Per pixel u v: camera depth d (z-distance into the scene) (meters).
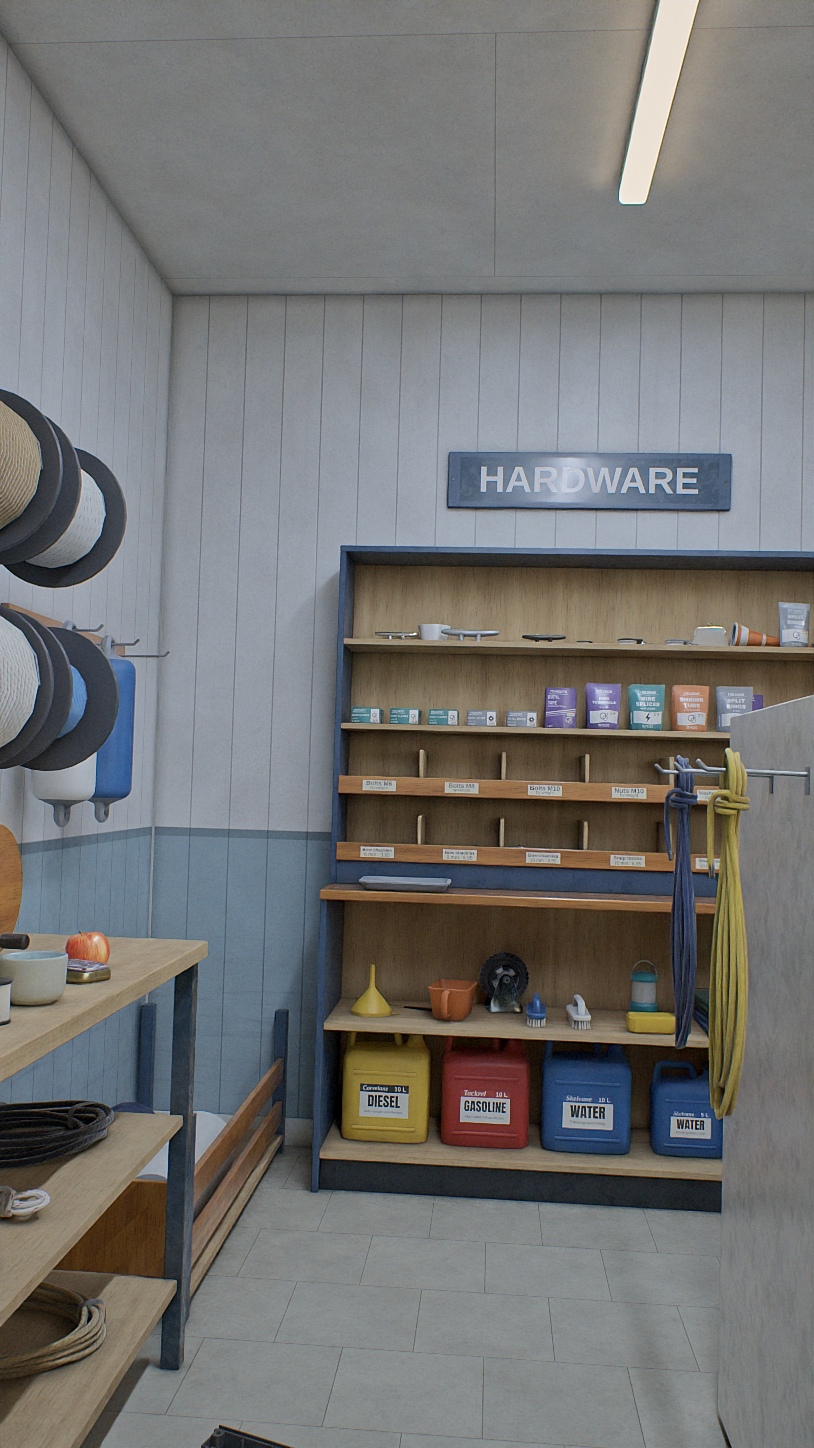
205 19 2.501
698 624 3.752
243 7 2.458
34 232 2.780
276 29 2.528
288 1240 3.014
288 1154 3.699
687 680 3.747
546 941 3.747
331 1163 3.395
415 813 3.798
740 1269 2.052
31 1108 2.271
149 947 2.294
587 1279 2.830
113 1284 2.317
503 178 3.124
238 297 3.937
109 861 3.449
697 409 3.797
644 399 3.812
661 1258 2.969
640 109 2.697
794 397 3.774
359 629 3.840
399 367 3.882
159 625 3.896
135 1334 2.114
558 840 3.758
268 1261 2.880
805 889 1.695
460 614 3.815
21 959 1.758
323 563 3.873
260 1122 3.802
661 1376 2.374
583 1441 2.131
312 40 2.562
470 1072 3.461
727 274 3.667
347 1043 3.571
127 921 3.635
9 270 2.646
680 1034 2.093
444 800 3.793
